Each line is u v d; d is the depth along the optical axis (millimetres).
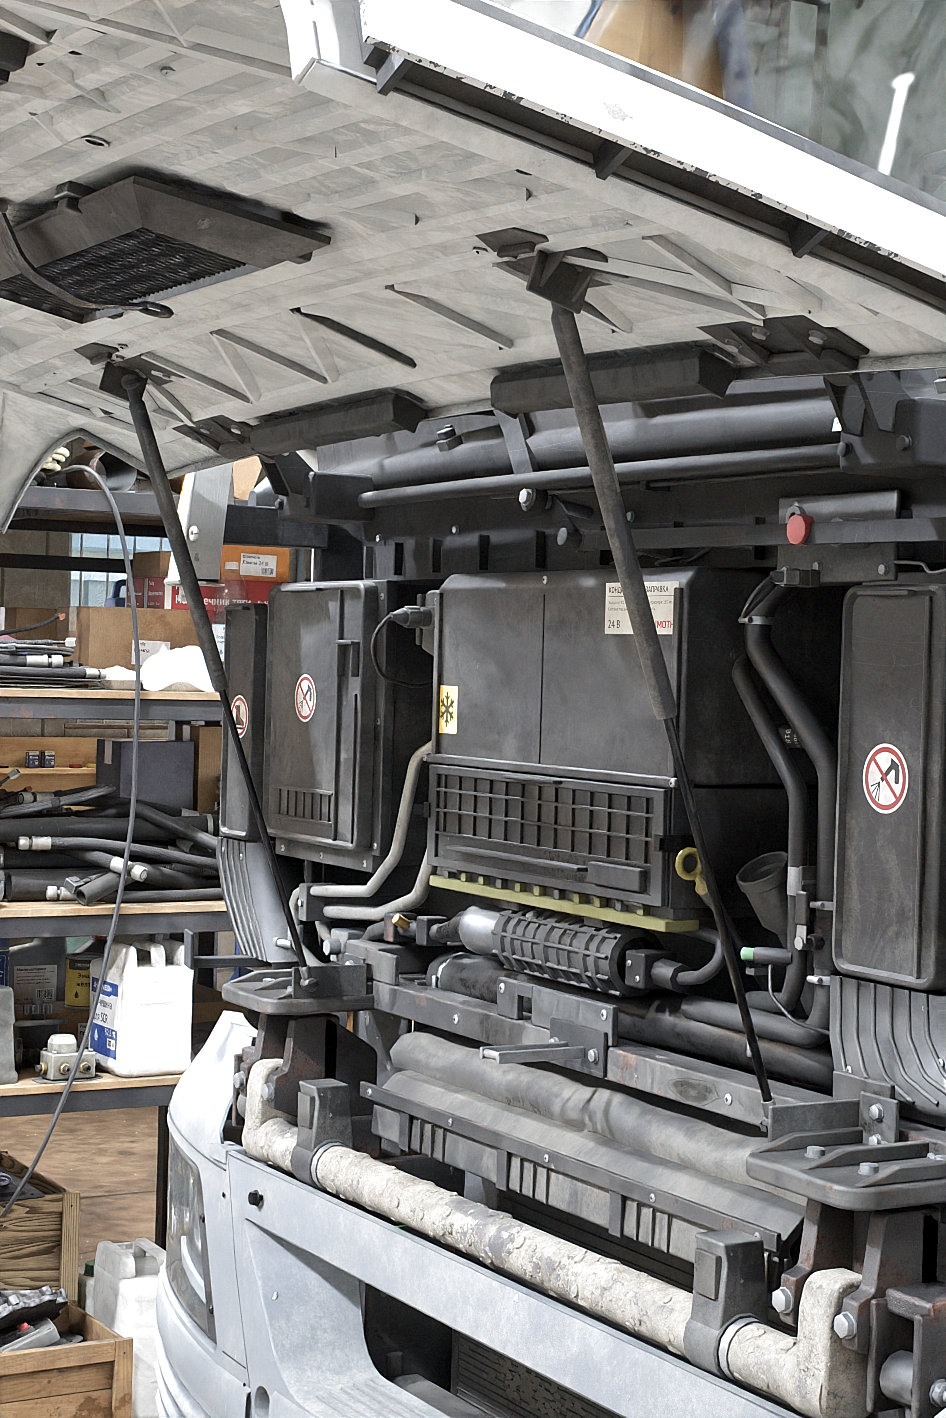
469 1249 2798
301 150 2021
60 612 5771
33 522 6529
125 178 2284
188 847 5912
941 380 2292
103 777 6118
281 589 3614
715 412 2591
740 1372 2331
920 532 2297
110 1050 5686
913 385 2364
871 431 2245
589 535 2812
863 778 2457
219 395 3117
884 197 1510
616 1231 2667
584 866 2849
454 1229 2823
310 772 3558
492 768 3043
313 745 3551
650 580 2758
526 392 2557
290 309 2643
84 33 1829
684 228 1468
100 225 2340
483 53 1347
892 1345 2201
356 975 3293
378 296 2503
